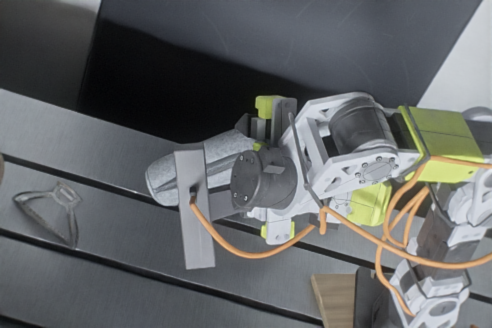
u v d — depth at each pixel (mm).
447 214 1028
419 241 1105
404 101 1619
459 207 967
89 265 1182
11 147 1270
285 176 870
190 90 1662
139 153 1335
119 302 1159
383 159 835
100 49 1617
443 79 1601
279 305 1233
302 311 1238
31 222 1198
